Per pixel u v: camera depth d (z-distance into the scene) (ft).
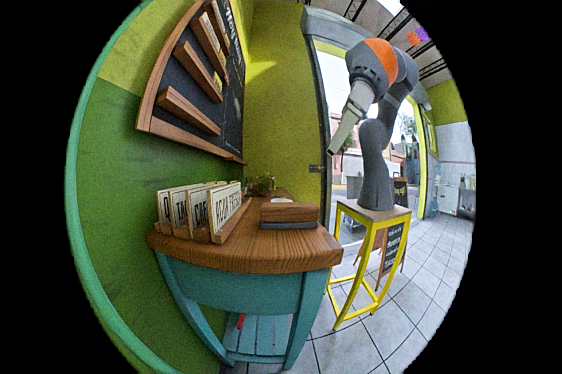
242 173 3.682
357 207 1.700
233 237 0.633
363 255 1.254
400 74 0.400
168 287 0.555
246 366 0.841
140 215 0.463
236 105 2.464
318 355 0.960
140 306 0.231
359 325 1.245
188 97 0.818
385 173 1.373
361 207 1.673
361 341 0.845
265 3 2.725
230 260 0.470
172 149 0.806
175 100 0.548
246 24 2.331
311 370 0.678
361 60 0.423
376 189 1.472
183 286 0.585
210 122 1.136
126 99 0.227
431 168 3.627
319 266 0.474
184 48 0.424
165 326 0.346
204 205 0.707
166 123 0.593
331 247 0.496
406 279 1.497
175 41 0.348
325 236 0.606
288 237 0.635
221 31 0.815
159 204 0.547
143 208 0.497
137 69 0.206
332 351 0.943
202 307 0.959
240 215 0.944
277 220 0.733
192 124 0.949
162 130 0.566
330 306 2.088
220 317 1.305
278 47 3.298
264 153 3.744
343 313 1.324
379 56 0.314
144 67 0.257
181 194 0.636
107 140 0.166
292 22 3.038
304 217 0.723
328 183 3.604
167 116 0.610
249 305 0.586
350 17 2.370
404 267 1.970
